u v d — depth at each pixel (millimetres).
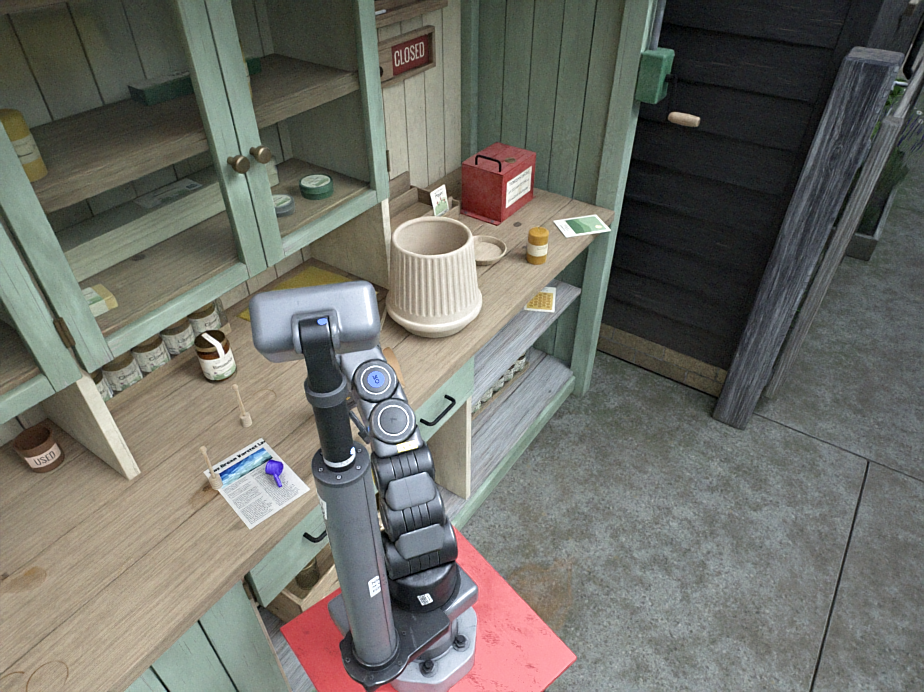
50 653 950
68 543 1094
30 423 1298
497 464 2172
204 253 1256
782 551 2043
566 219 1975
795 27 1761
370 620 707
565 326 2469
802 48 1786
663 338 2584
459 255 1398
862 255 3379
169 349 1444
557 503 2183
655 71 1719
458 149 2232
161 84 1186
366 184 1474
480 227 1941
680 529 2105
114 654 950
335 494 557
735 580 1964
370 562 639
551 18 1849
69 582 1038
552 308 2174
